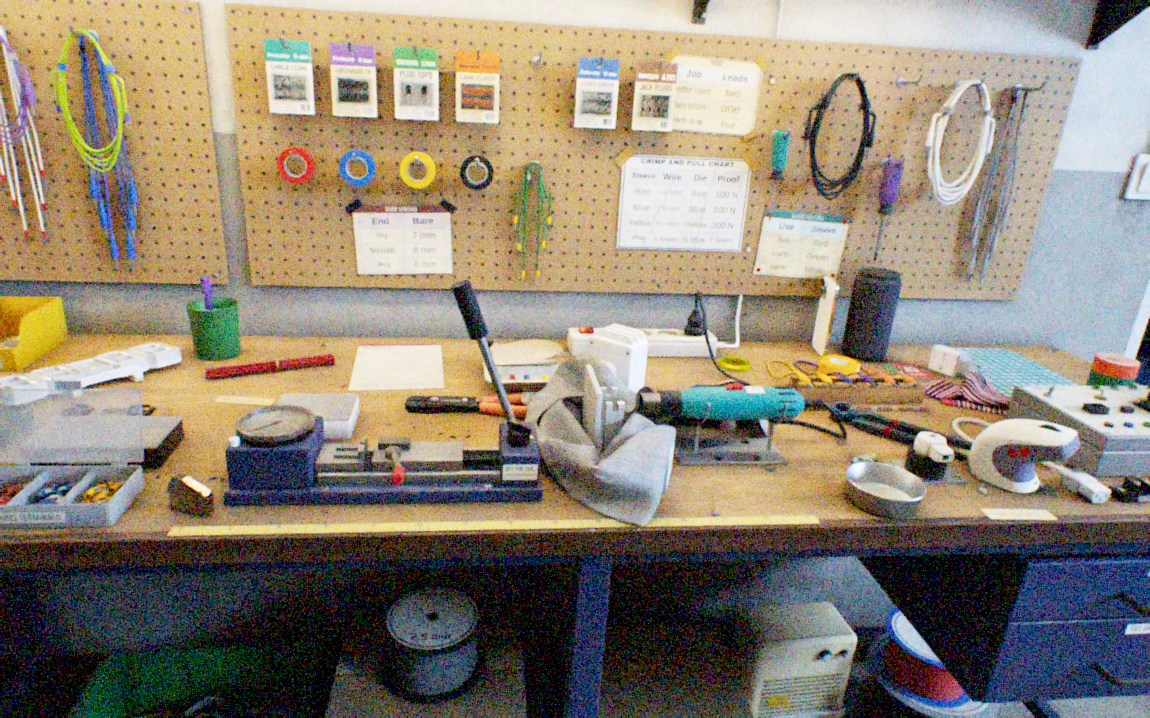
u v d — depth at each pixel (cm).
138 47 115.8
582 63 120.5
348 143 124.1
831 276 141.9
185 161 122.3
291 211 127.0
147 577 150.4
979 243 143.2
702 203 134.2
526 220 132.0
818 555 89.9
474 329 87.1
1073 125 138.2
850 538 85.2
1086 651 99.1
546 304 139.2
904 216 139.5
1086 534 88.9
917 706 147.3
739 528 83.1
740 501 88.4
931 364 135.5
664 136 129.4
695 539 82.9
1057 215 144.2
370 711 129.7
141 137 120.3
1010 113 133.1
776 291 142.1
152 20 114.7
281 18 116.5
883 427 107.6
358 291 134.4
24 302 125.5
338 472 84.2
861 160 130.3
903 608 118.8
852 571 169.9
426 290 135.7
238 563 81.5
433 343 135.8
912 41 129.6
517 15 121.2
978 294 147.0
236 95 119.7
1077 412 103.9
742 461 97.2
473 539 79.7
